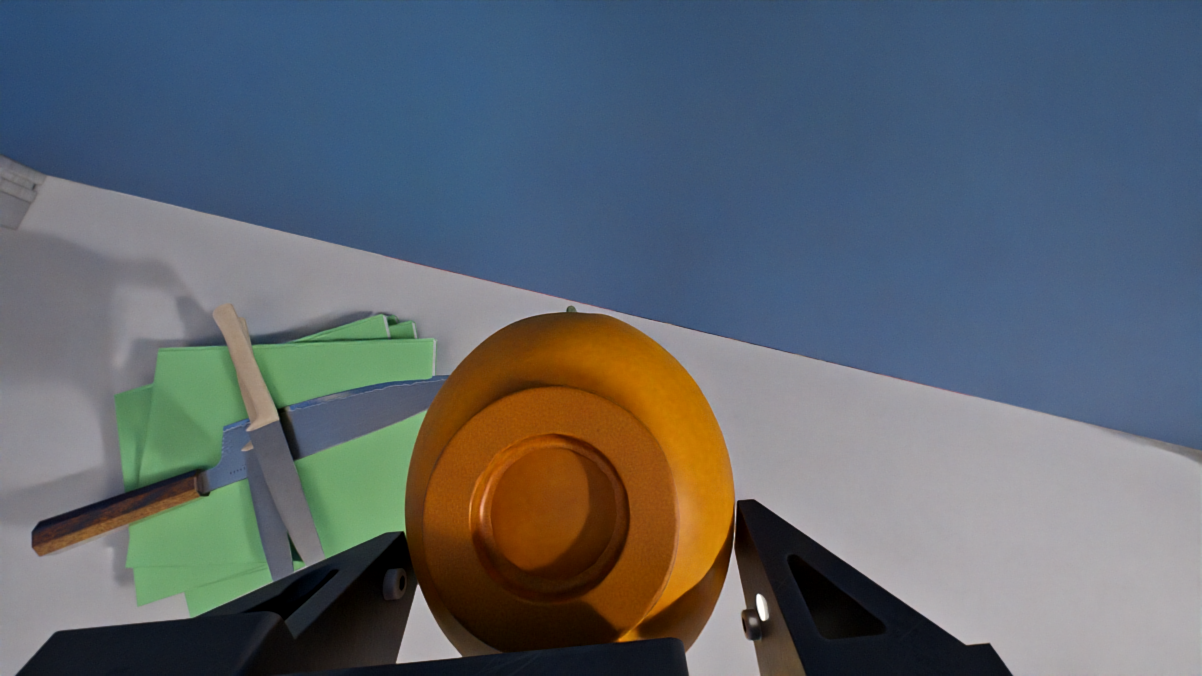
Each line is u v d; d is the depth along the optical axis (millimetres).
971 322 288
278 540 377
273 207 411
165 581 394
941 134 154
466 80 186
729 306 369
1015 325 277
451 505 91
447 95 198
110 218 488
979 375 382
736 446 440
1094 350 284
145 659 67
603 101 178
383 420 406
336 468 402
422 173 275
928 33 123
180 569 396
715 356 456
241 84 229
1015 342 301
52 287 474
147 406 423
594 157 216
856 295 291
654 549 87
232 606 87
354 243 460
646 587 86
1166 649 404
